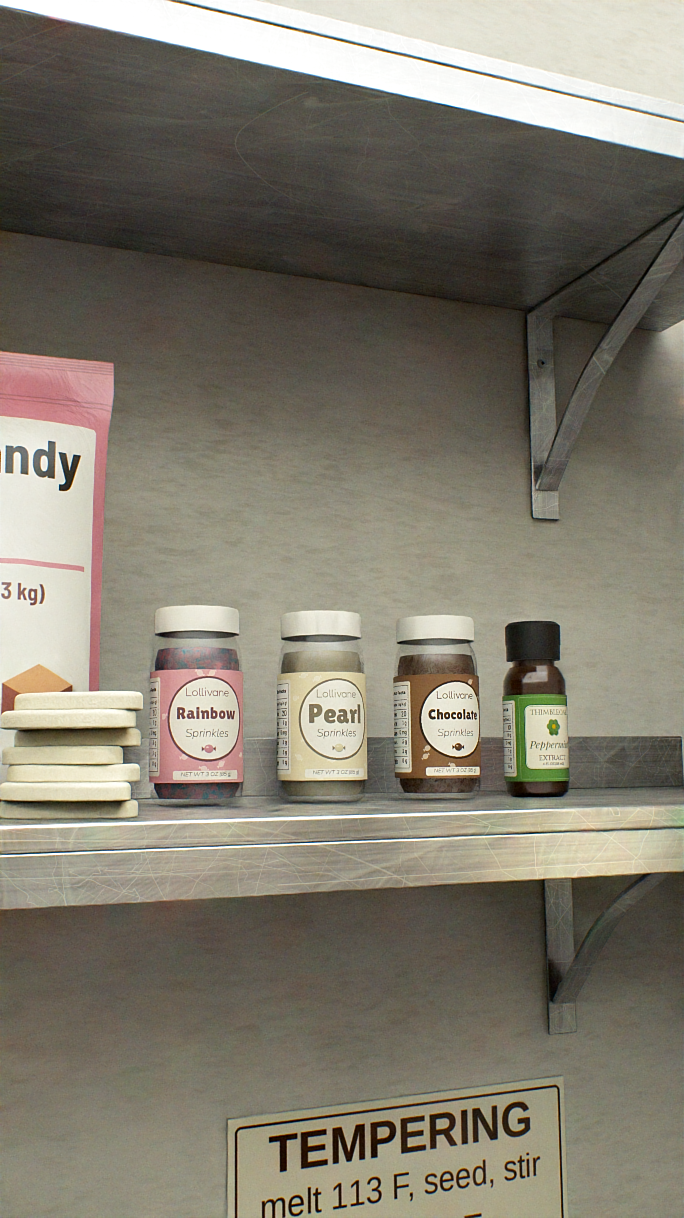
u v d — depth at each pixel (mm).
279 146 683
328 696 670
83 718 516
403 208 762
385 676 861
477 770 706
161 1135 762
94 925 761
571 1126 875
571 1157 872
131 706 520
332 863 530
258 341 855
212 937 790
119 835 495
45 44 583
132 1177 752
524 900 882
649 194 747
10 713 527
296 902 815
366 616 861
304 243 812
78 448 644
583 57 1000
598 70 1005
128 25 541
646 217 779
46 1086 739
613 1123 888
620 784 920
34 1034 740
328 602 851
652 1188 895
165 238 802
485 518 909
